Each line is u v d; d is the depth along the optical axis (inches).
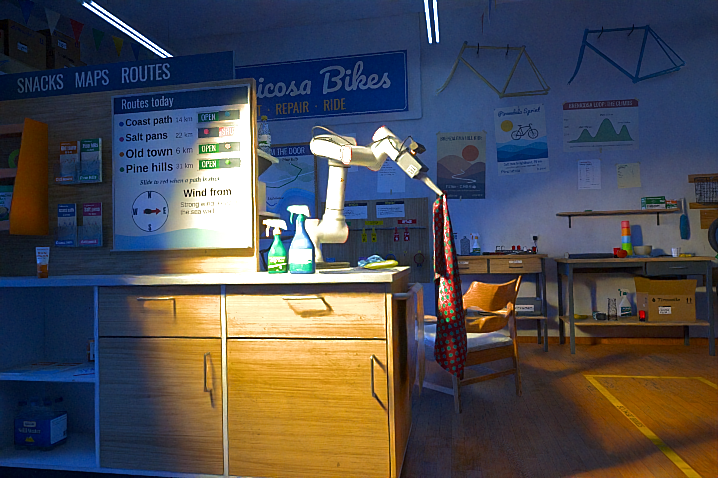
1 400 89.40
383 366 72.60
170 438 78.55
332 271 82.46
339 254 215.26
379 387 72.64
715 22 190.77
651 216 193.39
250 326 76.51
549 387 136.34
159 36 228.85
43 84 100.42
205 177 92.58
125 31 179.17
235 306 77.03
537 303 185.93
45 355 99.07
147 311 79.78
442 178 208.44
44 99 99.93
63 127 98.98
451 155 207.99
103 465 80.61
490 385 139.73
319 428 74.15
